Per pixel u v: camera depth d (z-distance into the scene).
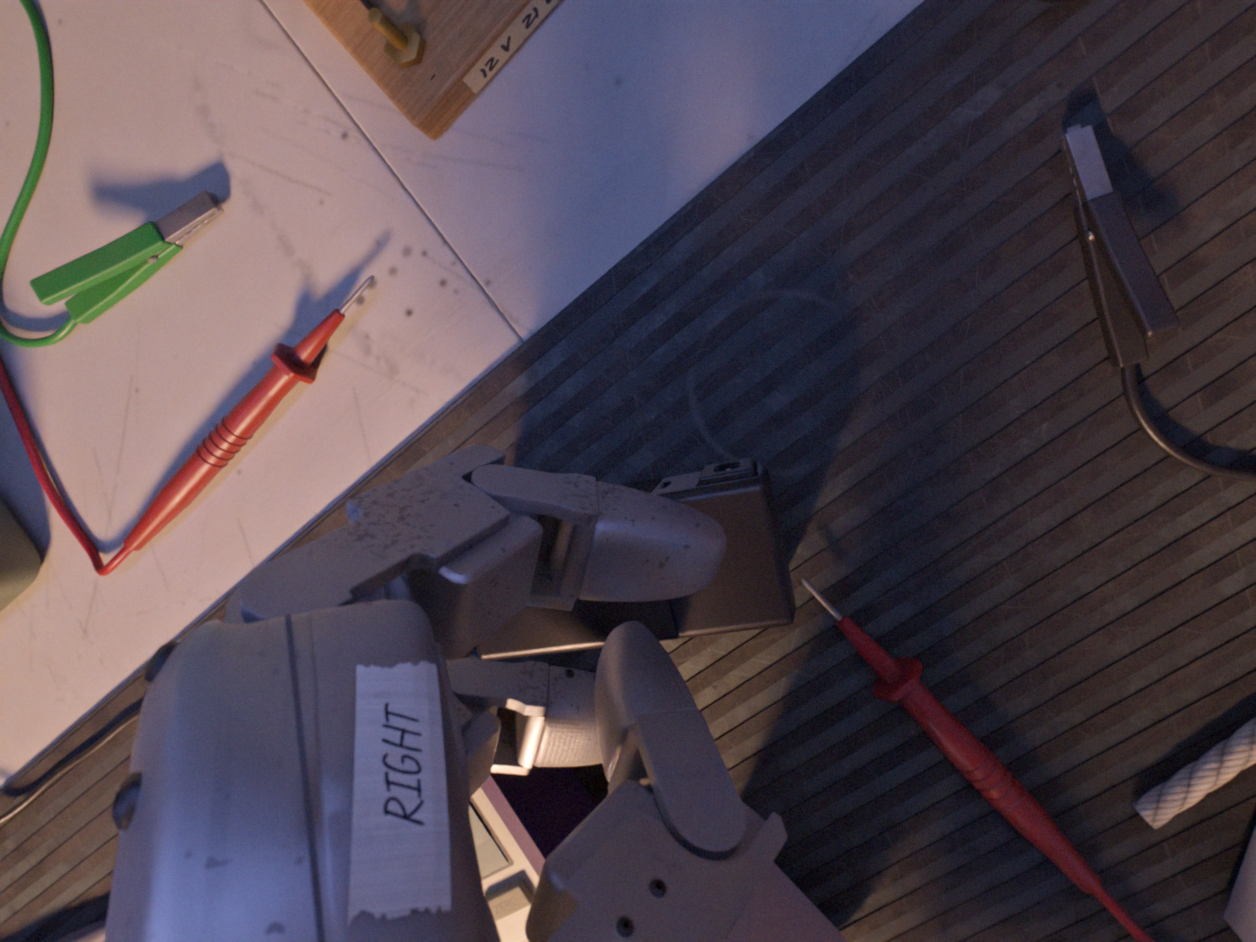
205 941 0.060
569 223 0.222
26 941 0.304
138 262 0.239
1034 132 0.192
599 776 0.243
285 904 0.063
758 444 0.217
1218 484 0.195
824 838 0.230
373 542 0.108
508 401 0.231
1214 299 0.190
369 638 0.088
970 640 0.213
